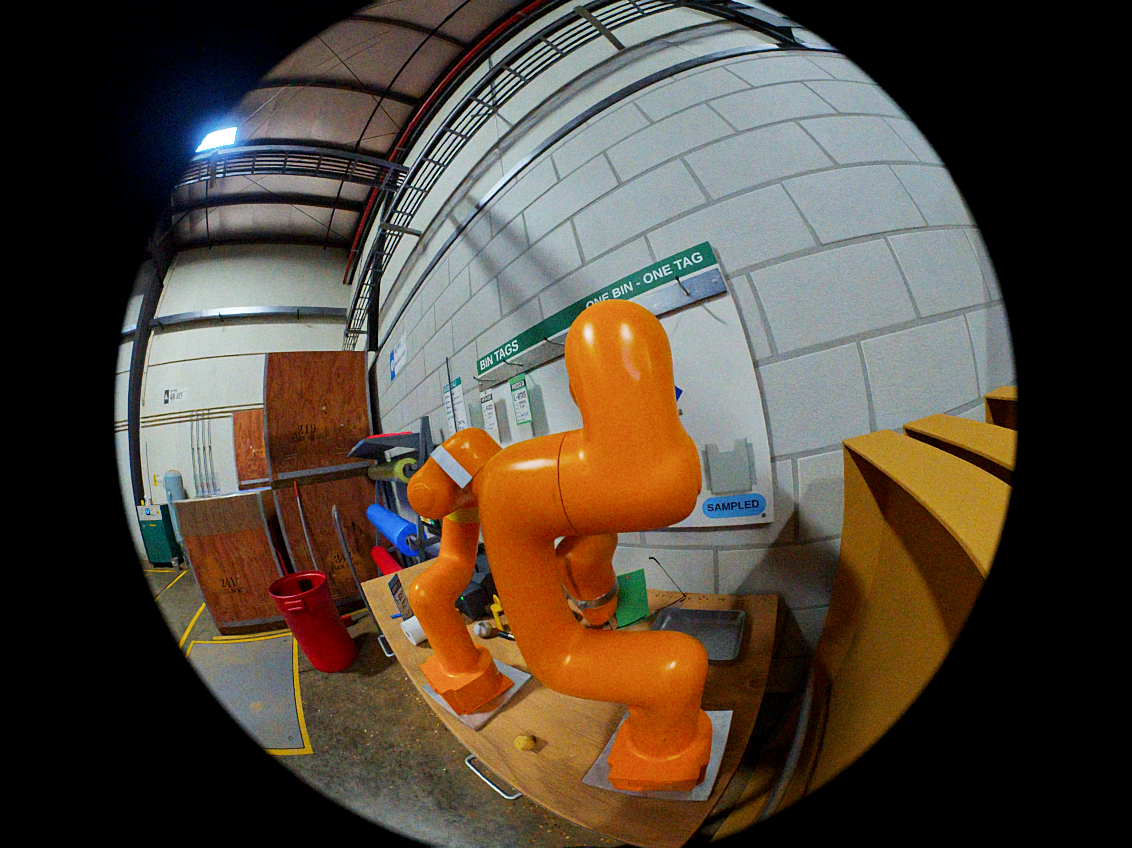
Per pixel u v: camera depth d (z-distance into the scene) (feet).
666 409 0.485
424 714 2.323
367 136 8.194
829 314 1.193
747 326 1.607
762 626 1.157
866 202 0.698
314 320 14.902
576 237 2.477
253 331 10.493
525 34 2.653
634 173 1.953
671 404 0.494
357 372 7.651
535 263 2.863
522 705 0.998
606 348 0.513
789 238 1.269
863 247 0.871
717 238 1.632
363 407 7.682
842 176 0.756
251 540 3.603
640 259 2.075
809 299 1.275
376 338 8.155
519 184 2.976
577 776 0.446
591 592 1.041
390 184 3.615
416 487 1.100
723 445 1.747
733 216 1.507
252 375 10.542
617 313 0.529
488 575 2.237
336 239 15.496
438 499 1.104
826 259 1.117
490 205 3.409
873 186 0.571
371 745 1.121
